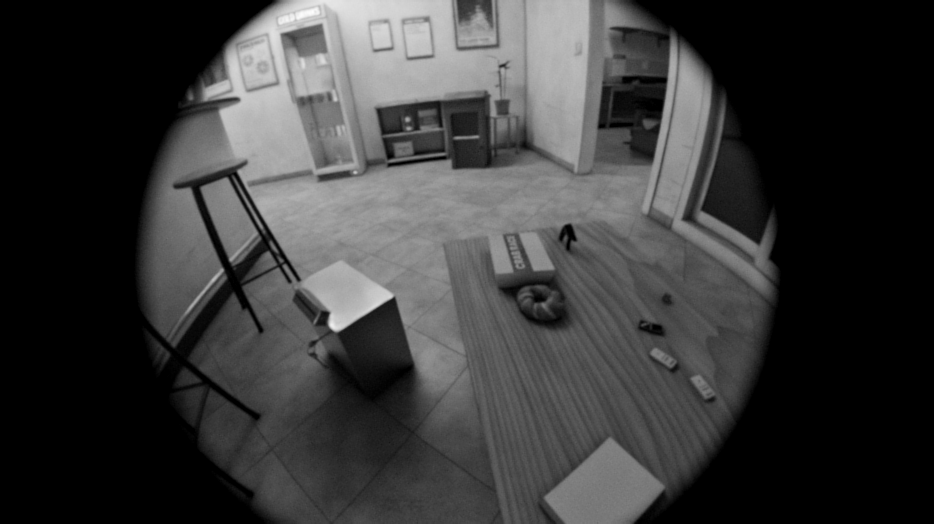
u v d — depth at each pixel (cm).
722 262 138.3
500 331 61.2
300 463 77.0
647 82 521.2
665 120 158.1
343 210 250.4
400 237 195.5
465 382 97.8
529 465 38.7
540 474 37.5
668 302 63.3
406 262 167.4
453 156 324.5
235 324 132.4
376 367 90.5
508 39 328.0
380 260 171.9
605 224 98.2
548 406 46.2
